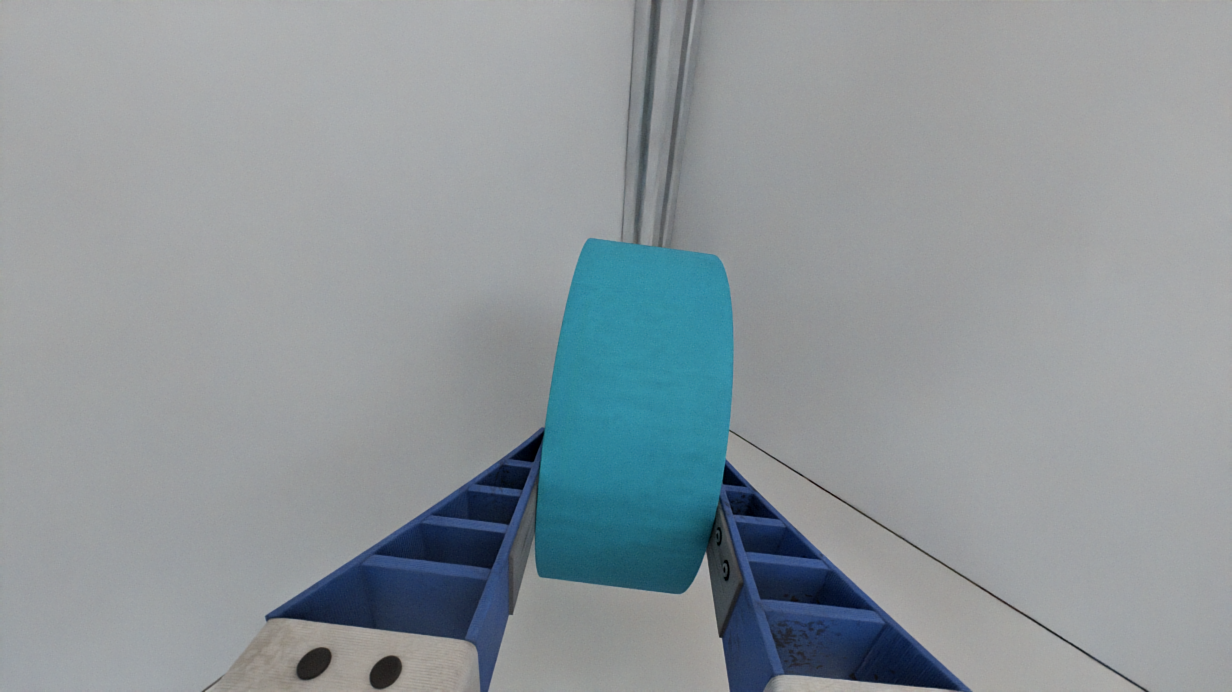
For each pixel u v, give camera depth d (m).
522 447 0.121
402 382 0.230
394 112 0.166
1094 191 0.168
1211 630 0.210
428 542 0.092
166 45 0.115
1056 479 0.227
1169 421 0.185
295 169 0.150
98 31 0.105
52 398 0.129
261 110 0.136
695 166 0.284
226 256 0.147
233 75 0.127
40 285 0.117
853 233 0.238
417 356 0.230
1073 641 0.263
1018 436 0.230
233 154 0.136
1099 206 0.169
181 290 0.141
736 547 0.094
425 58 0.165
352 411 0.215
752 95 0.239
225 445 0.175
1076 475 0.219
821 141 0.227
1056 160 0.171
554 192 0.250
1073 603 0.252
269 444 0.189
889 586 0.287
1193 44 0.137
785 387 0.322
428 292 0.216
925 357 0.243
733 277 0.307
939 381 0.244
